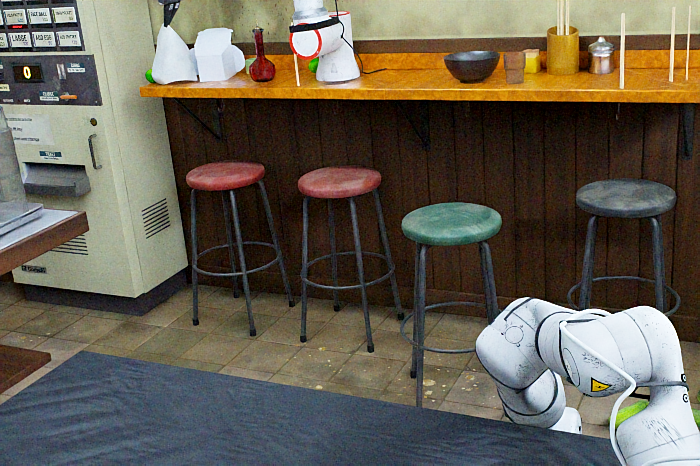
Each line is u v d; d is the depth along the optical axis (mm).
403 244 3329
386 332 3235
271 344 3221
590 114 2869
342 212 3393
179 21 3406
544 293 3156
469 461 1167
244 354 3164
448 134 3100
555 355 919
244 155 3493
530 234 3100
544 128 2953
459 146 3098
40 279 3673
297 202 3464
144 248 3504
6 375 1809
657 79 2562
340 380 2932
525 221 3091
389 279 3408
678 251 2902
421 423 1262
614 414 806
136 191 3434
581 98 2524
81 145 3324
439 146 3130
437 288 3333
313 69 3115
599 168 2917
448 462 1169
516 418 1297
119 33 3279
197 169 3287
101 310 3628
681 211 2854
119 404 1383
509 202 3092
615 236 2974
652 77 2594
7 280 4046
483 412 2678
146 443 1272
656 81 2537
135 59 3371
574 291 3105
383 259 3389
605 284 3049
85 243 3491
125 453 1252
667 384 792
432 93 2708
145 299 3558
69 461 1245
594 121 2871
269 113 3383
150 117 3478
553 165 2980
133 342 3331
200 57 3123
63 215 1793
